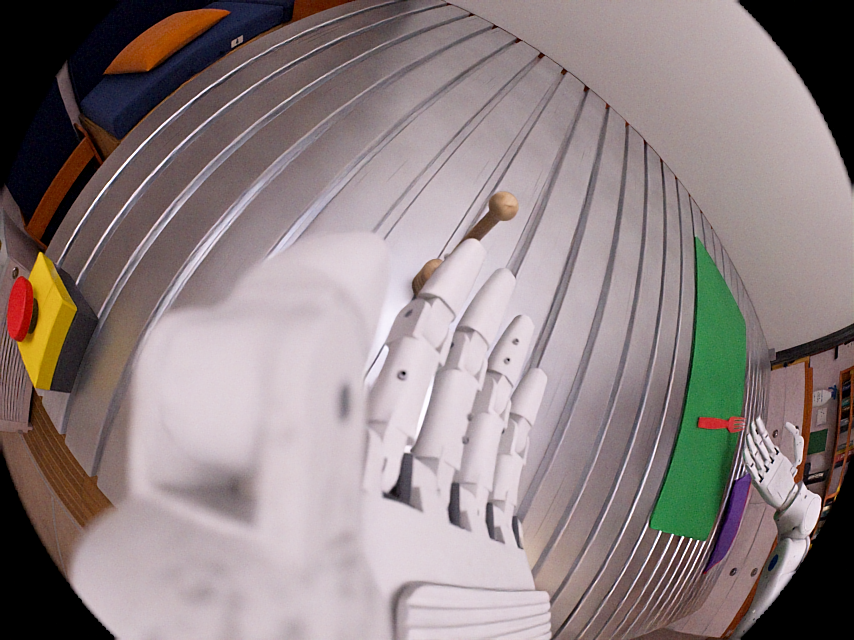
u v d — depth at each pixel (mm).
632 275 305
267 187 202
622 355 283
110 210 152
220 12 457
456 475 95
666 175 424
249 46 224
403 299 216
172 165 179
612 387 272
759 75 129
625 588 222
